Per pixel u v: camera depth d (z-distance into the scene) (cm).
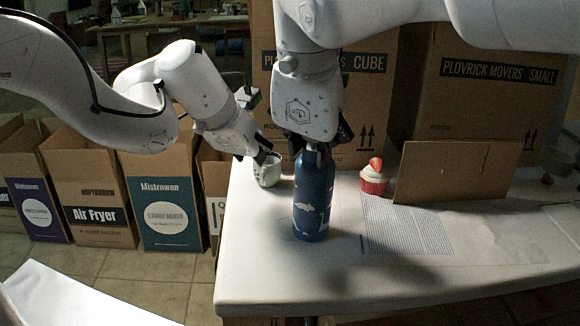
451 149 69.1
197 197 151.7
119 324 62.3
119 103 37.8
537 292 131.2
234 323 112.3
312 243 64.5
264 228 68.1
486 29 19.2
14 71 31.1
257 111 79.2
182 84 45.5
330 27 29.7
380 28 32.9
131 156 135.6
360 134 82.8
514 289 55.4
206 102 49.9
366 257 61.0
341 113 50.3
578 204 71.8
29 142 163.1
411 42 85.2
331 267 59.1
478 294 54.9
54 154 134.6
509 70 75.7
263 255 61.6
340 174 85.9
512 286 54.8
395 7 31.7
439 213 71.9
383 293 53.8
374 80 76.5
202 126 53.4
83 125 37.5
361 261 60.2
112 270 149.5
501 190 75.0
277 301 52.9
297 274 57.7
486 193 75.1
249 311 53.1
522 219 68.9
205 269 154.0
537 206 73.1
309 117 47.7
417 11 33.8
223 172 138.2
